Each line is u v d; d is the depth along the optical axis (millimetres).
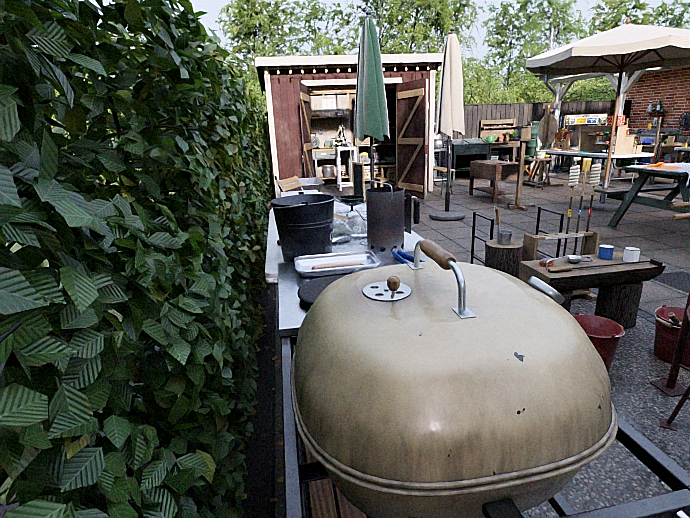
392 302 603
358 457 485
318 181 5740
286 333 935
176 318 659
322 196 1754
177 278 767
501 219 5466
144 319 616
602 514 475
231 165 1573
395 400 476
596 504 1350
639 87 10104
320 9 23721
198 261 764
